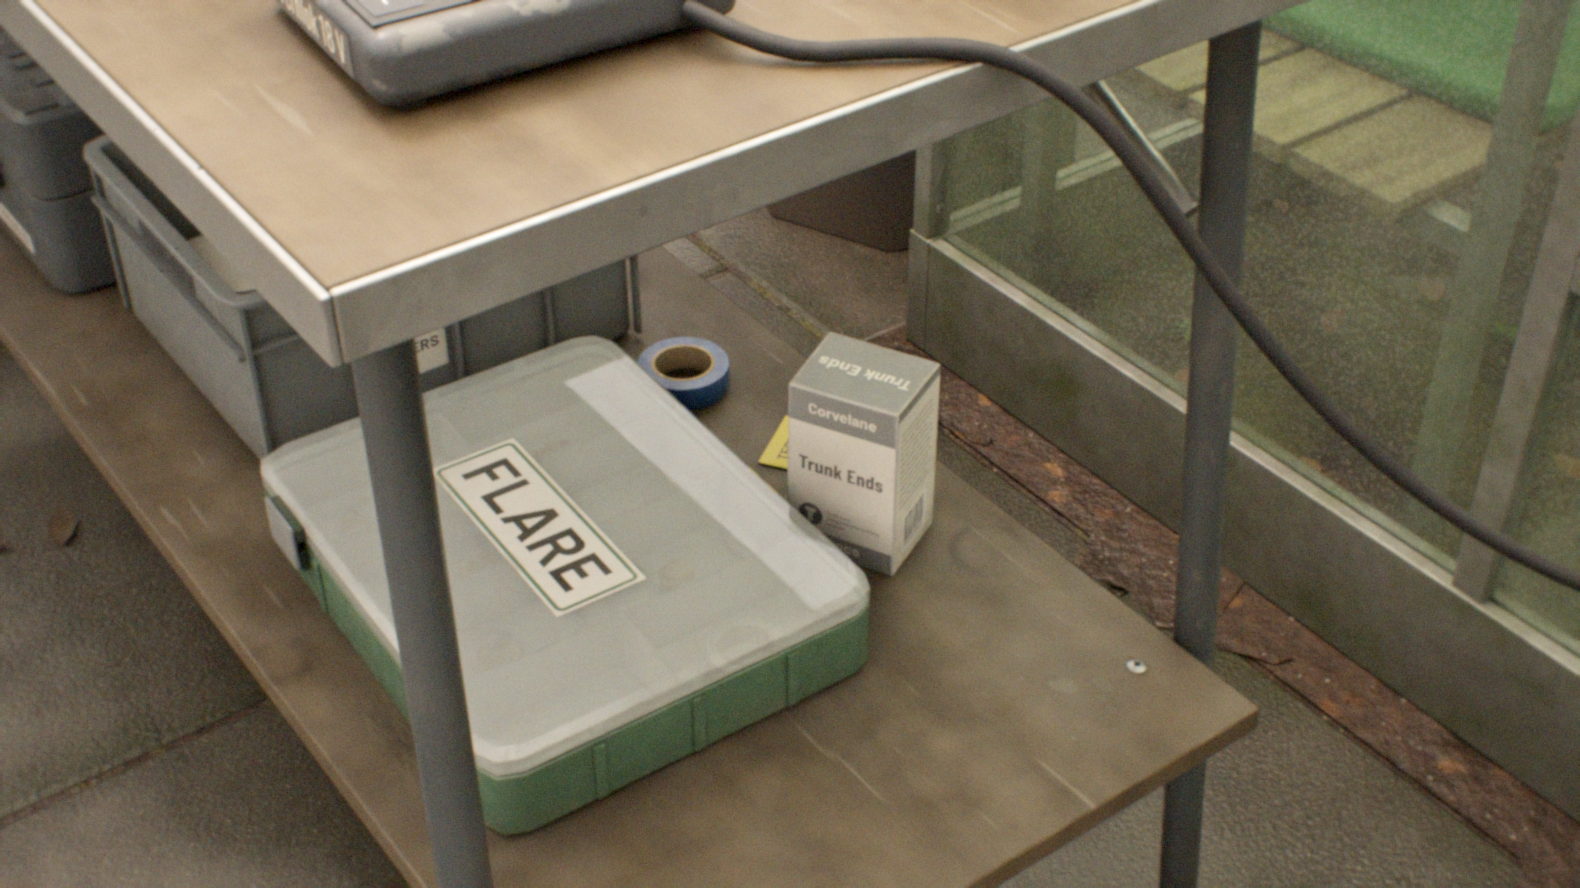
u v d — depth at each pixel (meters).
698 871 1.052
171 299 1.360
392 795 1.095
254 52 0.702
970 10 0.727
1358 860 1.446
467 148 0.647
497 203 0.619
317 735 1.131
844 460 1.202
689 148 0.647
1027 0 0.734
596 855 1.061
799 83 0.682
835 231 2.127
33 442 1.845
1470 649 1.497
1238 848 1.455
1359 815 1.480
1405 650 1.554
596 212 0.624
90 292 1.495
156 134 0.656
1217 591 1.177
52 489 1.789
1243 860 1.446
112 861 1.447
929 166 1.837
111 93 0.681
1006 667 1.173
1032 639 1.192
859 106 0.671
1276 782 1.506
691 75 0.687
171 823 1.476
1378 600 1.558
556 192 0.625
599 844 1.067
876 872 1.051
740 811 1.085
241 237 0.619
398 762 1.114
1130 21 0.732
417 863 1.057
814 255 2.101
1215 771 1.515
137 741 1.543
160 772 1.516
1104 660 1.178
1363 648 1.593
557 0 0.671
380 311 0.593
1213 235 1.033
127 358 1.427
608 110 0.667
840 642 1.139
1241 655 1.622
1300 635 1.635
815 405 1.189
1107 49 0.732
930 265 1.893
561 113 0.666
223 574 1.241
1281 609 1.660
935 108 0.693
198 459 1.333
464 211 0.616
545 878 1.048
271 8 0.730
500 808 1.053
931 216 1.870
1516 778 1.510
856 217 2.104
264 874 1.437
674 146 0.648
